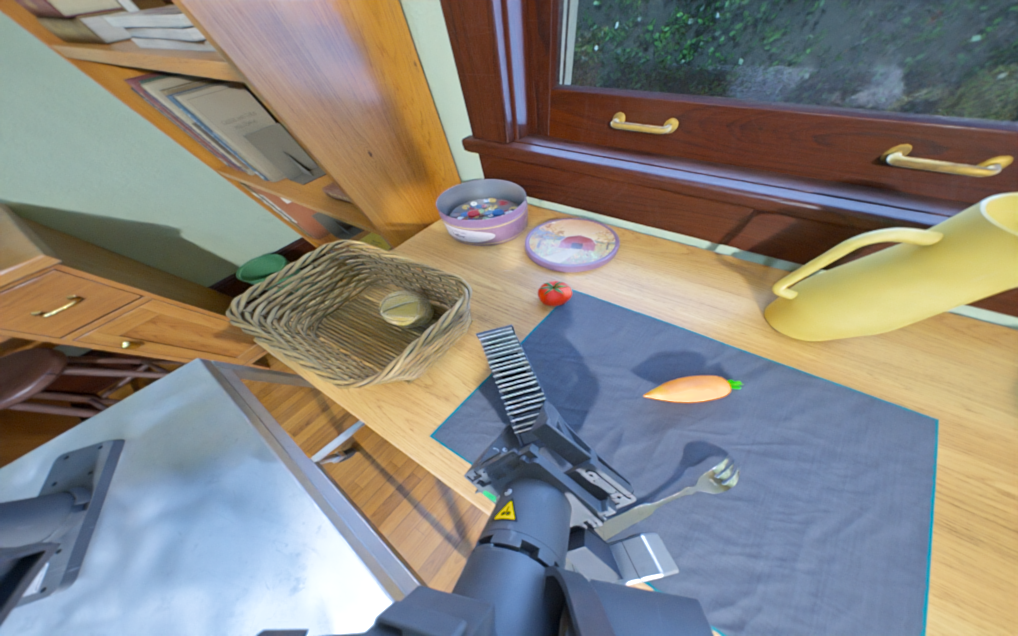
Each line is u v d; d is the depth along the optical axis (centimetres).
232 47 27.5
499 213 50.4
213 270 126.5
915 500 25.0
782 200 33.1
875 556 23.1
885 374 31.8
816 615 21.4
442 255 49.8
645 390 32.7
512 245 50.0
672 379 33.2
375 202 49.4
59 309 63.8
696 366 34.0
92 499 27.5
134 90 60.7
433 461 30.0
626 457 28.7
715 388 28.5
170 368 125.0
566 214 54.2
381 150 44.6
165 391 35.2
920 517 24.3
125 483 29.0
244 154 63.8
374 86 38.6
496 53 35.1
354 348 38.6
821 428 29.0
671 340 36.3
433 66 42.5
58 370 78.5
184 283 109.0
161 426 32.4
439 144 52.1
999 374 30.9
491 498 19.7
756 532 24.5
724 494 26.3
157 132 91.9
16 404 75.6
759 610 21.8
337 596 22.7
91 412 87.5
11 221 67.9
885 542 23.6
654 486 27.1
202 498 27.7
